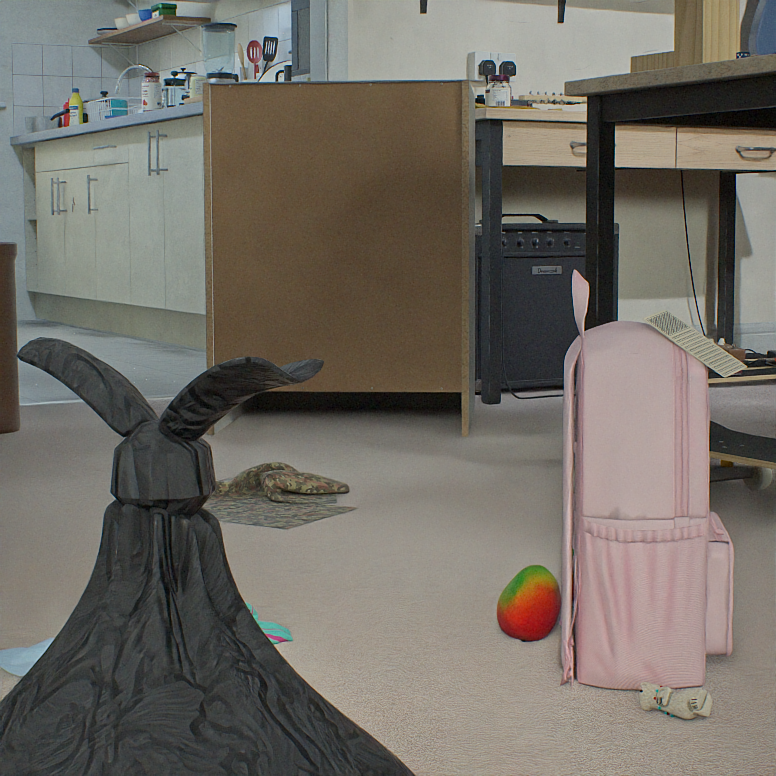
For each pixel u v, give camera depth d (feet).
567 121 13.745
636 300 16.714
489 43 15.552
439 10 15.248
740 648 5.897
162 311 20.567
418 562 7.415
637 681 5.325
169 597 2.047
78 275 22.977
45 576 7.147
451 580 7.038
